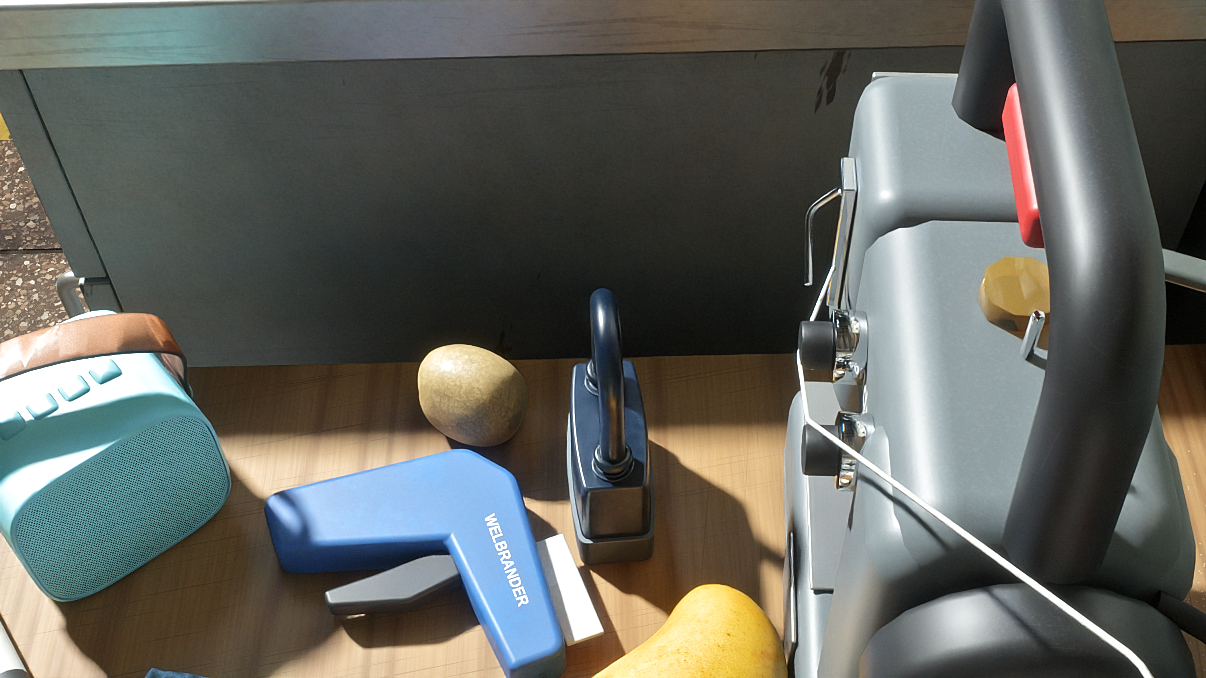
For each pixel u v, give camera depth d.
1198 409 0.679
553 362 0.703
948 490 0.393
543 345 0.806
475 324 0.792
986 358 0.419
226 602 0.626
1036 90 0.370
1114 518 0.362
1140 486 0.392
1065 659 0.368
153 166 0.697
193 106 0.669
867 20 0.621
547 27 0.621
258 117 0.674
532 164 0.700
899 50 0.649
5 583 0.634
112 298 0.777
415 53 0.631
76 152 0.690
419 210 0.723
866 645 0.433
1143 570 0.388
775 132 0.686
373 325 0.791
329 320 0.787
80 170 0.699
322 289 0.768
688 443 0.673
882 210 0.455
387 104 0.669
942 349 0.422
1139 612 0.381
